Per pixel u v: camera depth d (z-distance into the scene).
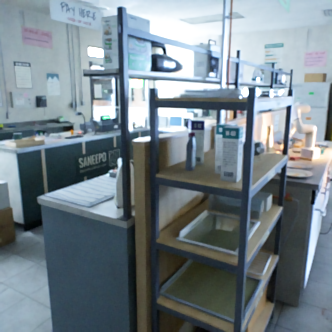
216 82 2.541
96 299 1.645
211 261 1.325
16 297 2.279
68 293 1.765
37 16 5.446
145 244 1.460
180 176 1.361
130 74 1.432
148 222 1.458
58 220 1.686
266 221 1.674
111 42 1.424
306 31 6.579
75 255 1.667
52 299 1.860
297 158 2.627
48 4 4.964
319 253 2.917
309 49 6.613
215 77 2.269
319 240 3.174
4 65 5.042
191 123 1.519
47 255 1.801
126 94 1.325
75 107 6.424
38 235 3.264
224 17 2.001
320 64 6.559
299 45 6.697
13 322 2.032
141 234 1.461
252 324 1.852
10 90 5.178
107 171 4.336
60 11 3.658
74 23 3.854
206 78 2.074
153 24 6.402
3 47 4.994
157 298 1.539
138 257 1.499
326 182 3.082
